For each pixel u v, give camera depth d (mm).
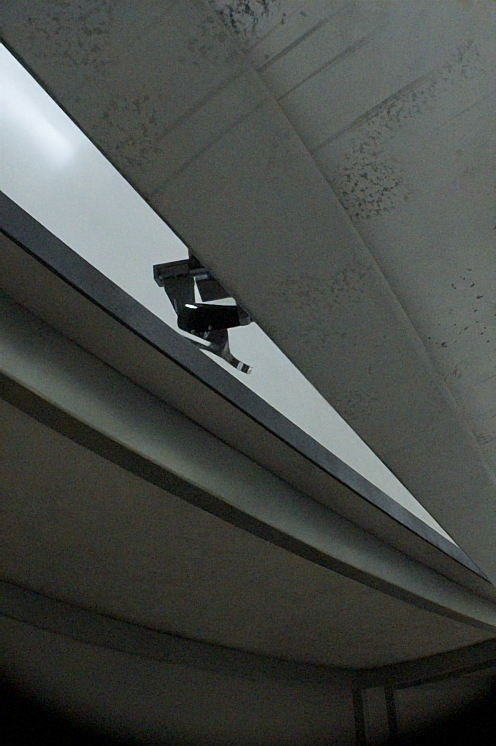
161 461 225
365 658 833
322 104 108
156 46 69
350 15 94
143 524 367
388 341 113
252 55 100
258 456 294
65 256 205
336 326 109
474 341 162
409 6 92
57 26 66
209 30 67
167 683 691
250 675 720
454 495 169
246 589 483
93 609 569
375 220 130
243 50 100
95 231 1350
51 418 198
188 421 262
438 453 148
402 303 151
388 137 113
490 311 153
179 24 66
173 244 1760
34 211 1154
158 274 495
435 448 146
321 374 121
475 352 166
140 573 453
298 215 89
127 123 77
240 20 95
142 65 71
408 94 106
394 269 141
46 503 347
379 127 112
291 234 92
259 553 407
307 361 118
